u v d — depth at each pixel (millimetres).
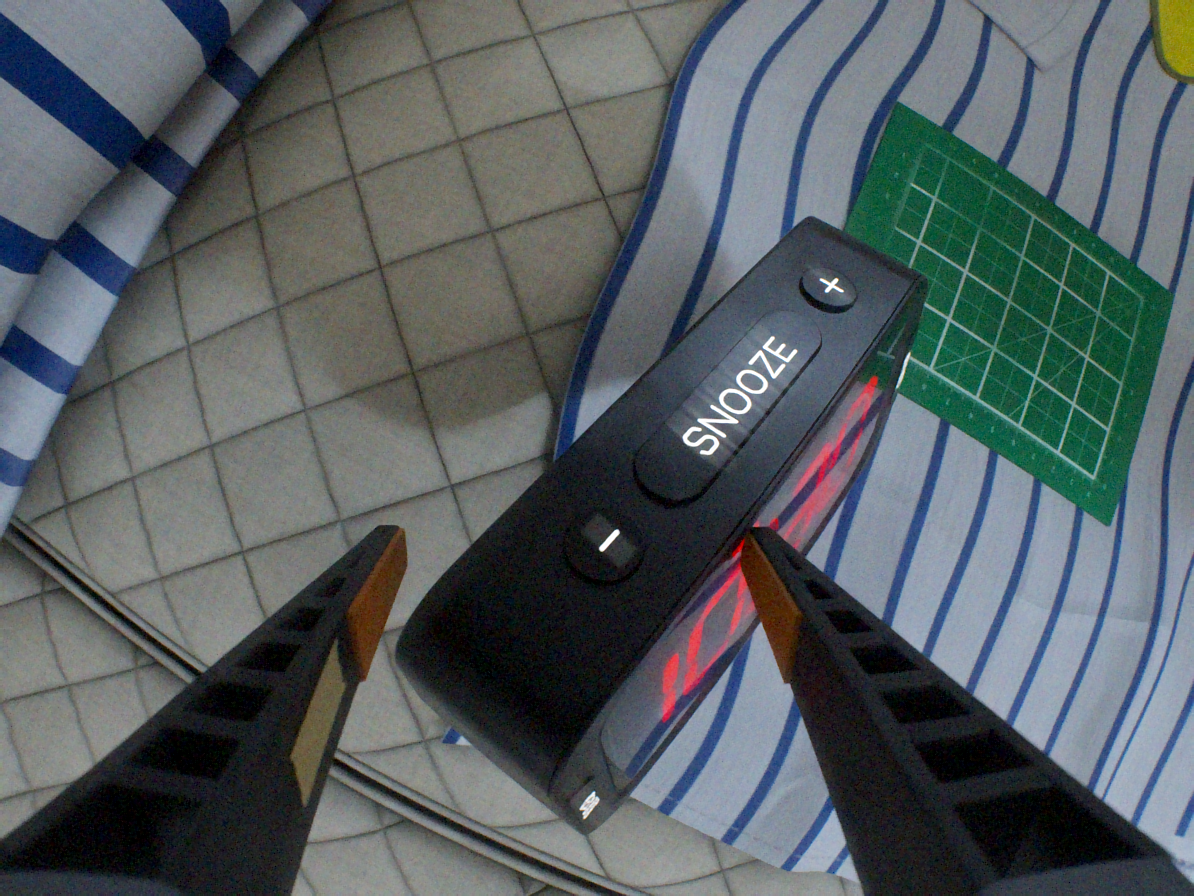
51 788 264
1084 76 285
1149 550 268
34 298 216
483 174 280
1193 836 267
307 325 274
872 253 156
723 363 132
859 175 277
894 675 75
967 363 271
